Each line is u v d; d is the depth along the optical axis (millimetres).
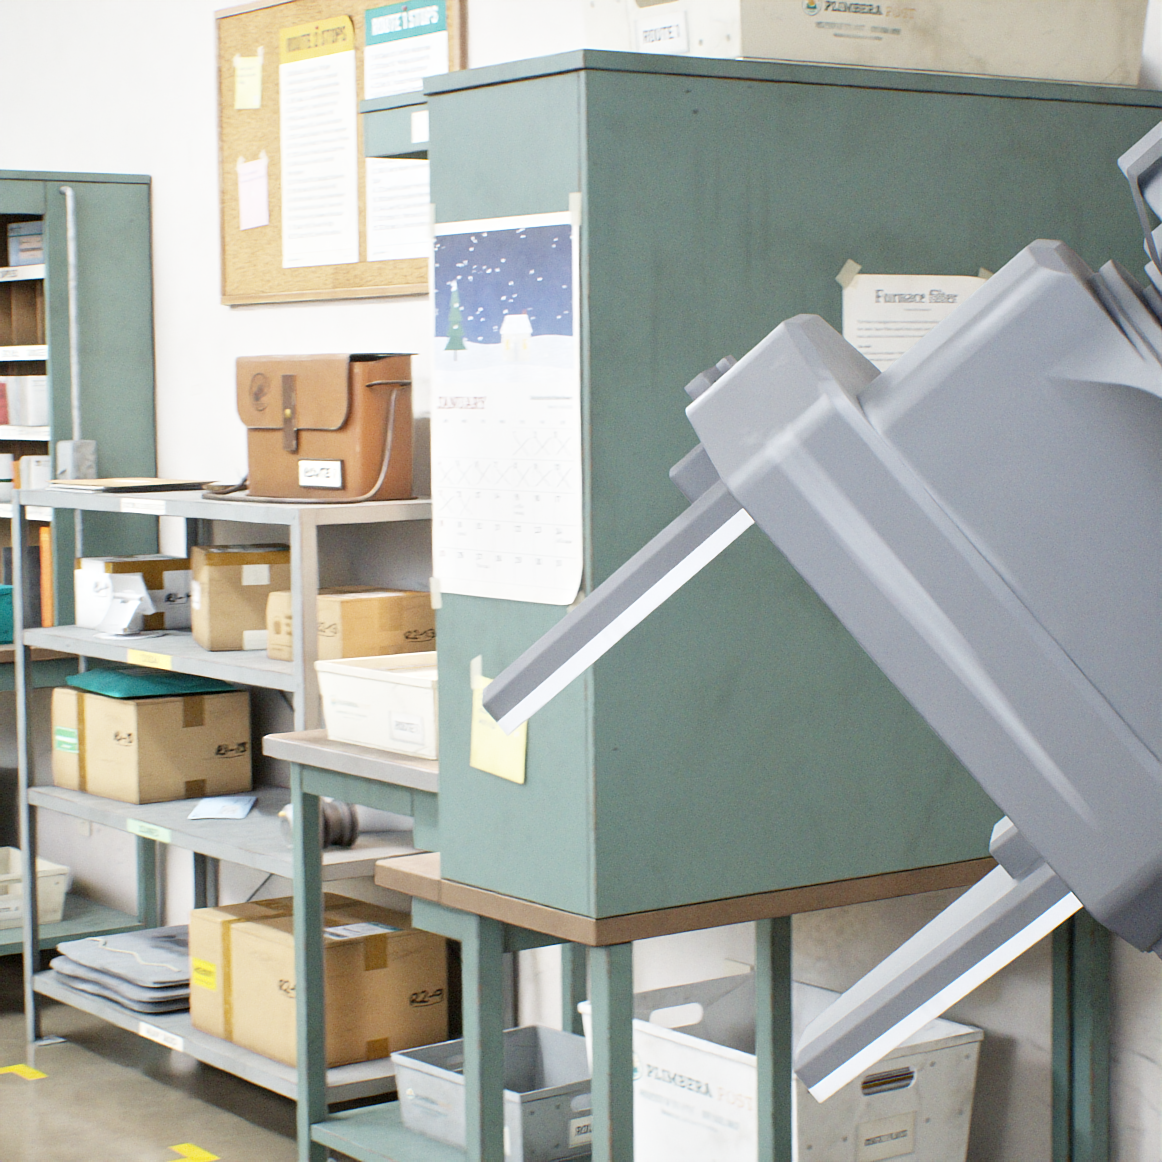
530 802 2878
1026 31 3096
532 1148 4047
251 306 5494
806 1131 3503
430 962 4849
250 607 4976
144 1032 5102
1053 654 428
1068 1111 3663
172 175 5740
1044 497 427
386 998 4799
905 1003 457
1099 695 429
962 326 428
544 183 2794
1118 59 3189
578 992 4609
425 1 4880
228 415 5599
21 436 5855
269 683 4636
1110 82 3187
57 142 6187
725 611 2871
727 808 2888
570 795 2817
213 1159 4684
